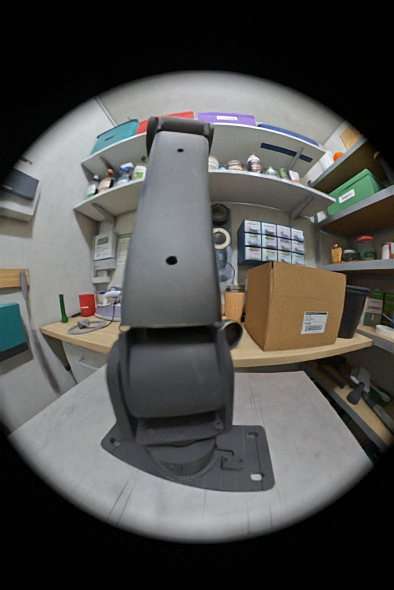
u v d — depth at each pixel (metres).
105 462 0.055
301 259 0.487
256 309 0.355
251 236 0.487
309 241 0.593
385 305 0.280
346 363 0.552
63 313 0.423
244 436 0.097
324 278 0.247
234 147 0.391
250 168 0.385
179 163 0.068
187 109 0.320
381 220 0.206
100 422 0.099
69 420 0.081
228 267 0.648
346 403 0.289
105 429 0.092
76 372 0.375
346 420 0.339
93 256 0.659
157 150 0.060
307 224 0.571
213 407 0.059
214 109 0.320
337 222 0.426
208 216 0.077
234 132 0.294
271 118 0.310
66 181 0.293
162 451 0.053
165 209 0.069
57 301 0.436
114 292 0.537
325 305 0.260
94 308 0.609
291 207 0.511
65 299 0.489
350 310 0.274
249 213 0.596
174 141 0.061
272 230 0.453
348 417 0.333
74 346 0.344
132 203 0.537
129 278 0.057
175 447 0.057
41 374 0.295
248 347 0.326
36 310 0.314
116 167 0.452
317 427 0.086
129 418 0.054
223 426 0.066
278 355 0.273
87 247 0.604
